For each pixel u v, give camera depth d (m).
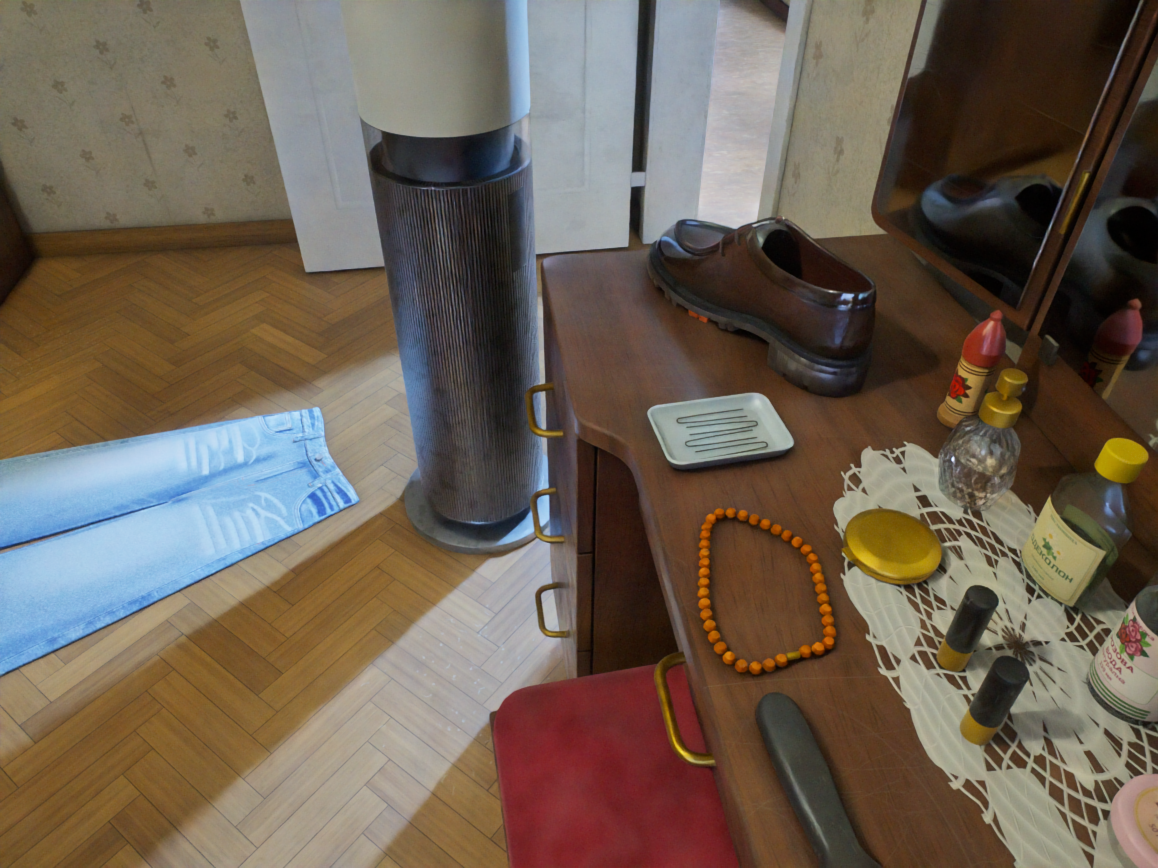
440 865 1.140
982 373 0.684
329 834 1.171
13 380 1.964
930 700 0.521
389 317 2.187
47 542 1.572
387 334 2.126
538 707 0.808
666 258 0.875
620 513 0.826
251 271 2.363
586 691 0.822
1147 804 0.446
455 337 1.297
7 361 2.022
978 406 0.709
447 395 1.370
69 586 1.493
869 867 0.429
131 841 1.162
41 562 1.535
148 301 2.235
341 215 2.257
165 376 1.981
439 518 1.608
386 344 2.092
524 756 0.773
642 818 0.721
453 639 1.420
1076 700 0.522
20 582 1.499
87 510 1.636
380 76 1.055
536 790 0.746
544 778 0.753
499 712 0.822
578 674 1.000
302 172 2.164
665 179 2.386
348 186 2.209
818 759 0.474
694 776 0.751
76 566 1.528
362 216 2.269
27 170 2.266
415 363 1.357
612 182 2.339
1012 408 0.594
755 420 0.725
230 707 1.320
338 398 1.923
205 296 2.258
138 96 2.188
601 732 0.784
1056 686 0.530
